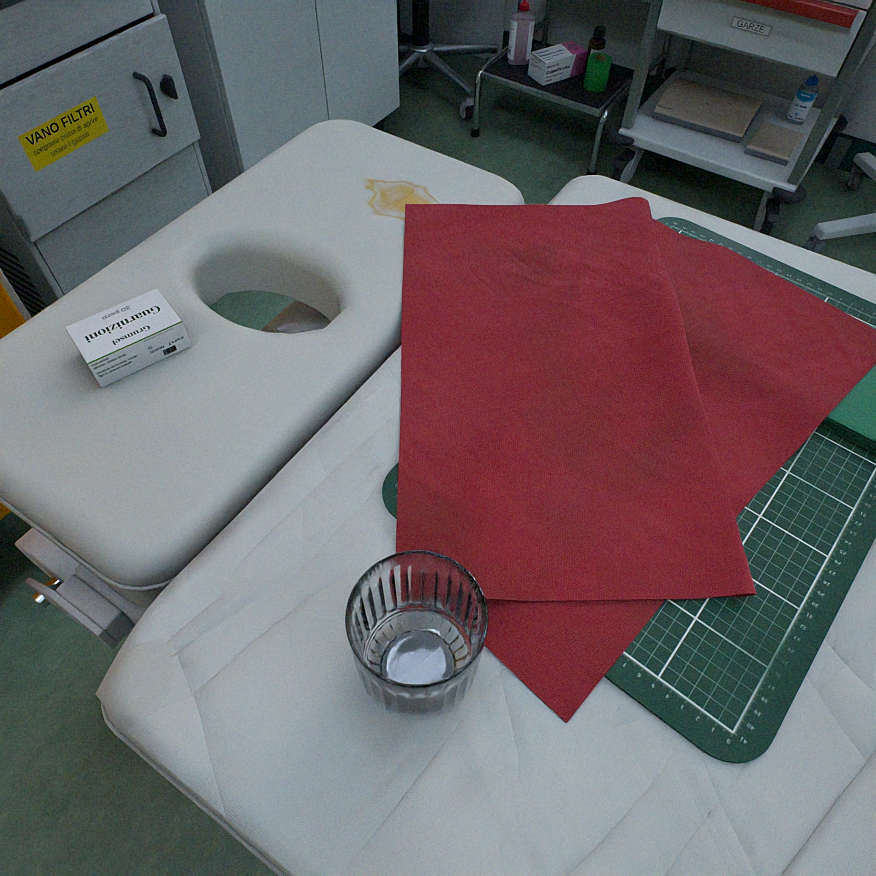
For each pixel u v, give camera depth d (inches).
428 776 15.26
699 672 16.59
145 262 25.42
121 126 46.34
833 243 70.17
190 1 51.08
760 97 74.60
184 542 18.92
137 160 48.61
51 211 44.92
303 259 26.36
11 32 38.62
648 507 19.14
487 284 24.83
